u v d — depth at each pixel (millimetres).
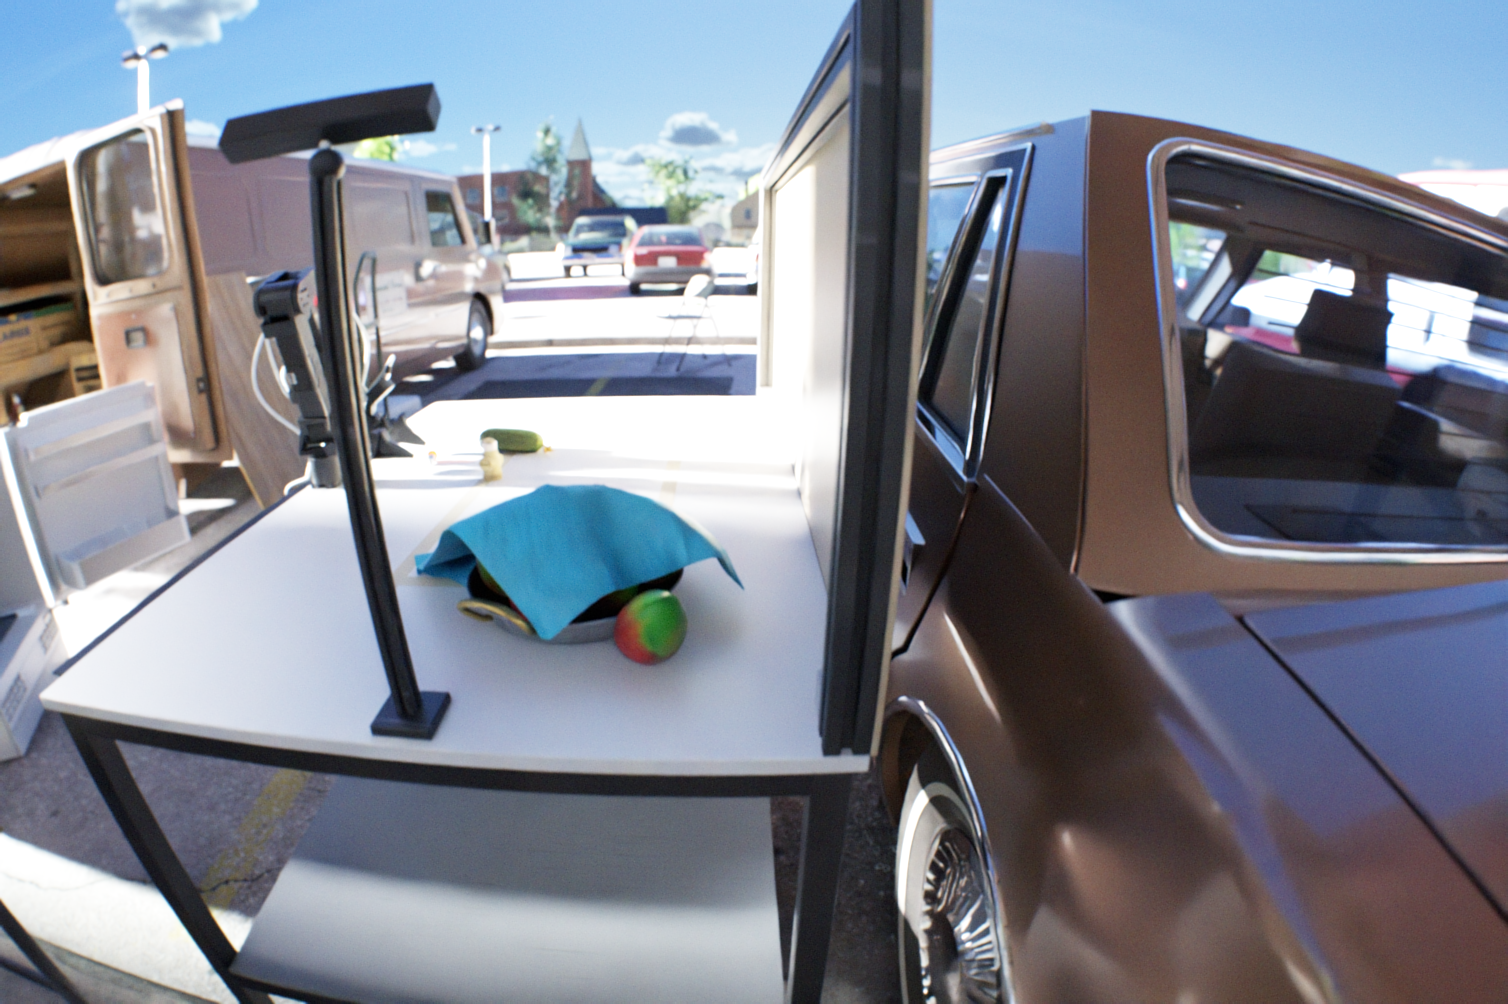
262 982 740
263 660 651
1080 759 465
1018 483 664
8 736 1233
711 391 5306
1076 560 540
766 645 728
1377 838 260
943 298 995
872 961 1091
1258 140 617
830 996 1026
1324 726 336
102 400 1755
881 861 1311
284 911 850
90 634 1863
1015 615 606
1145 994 333
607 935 899
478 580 783
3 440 1437
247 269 2786
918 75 376
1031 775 526
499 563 659
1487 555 486
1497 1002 164
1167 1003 313
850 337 442
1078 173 657
